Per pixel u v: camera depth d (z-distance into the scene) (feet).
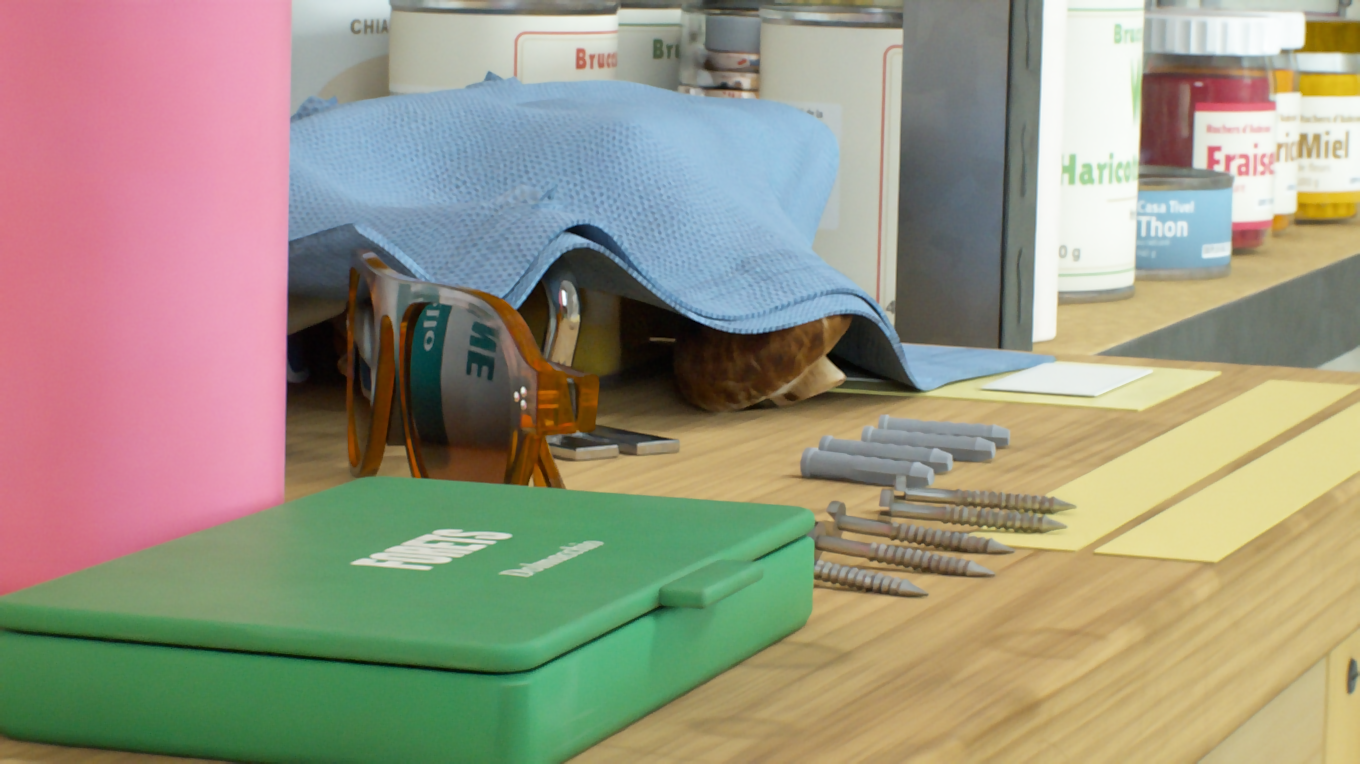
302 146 3.231
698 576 2.032
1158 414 3.255
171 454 2.238
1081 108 4.786
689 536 2.150
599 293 3.329
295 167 3.140
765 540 2.166
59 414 2.216
